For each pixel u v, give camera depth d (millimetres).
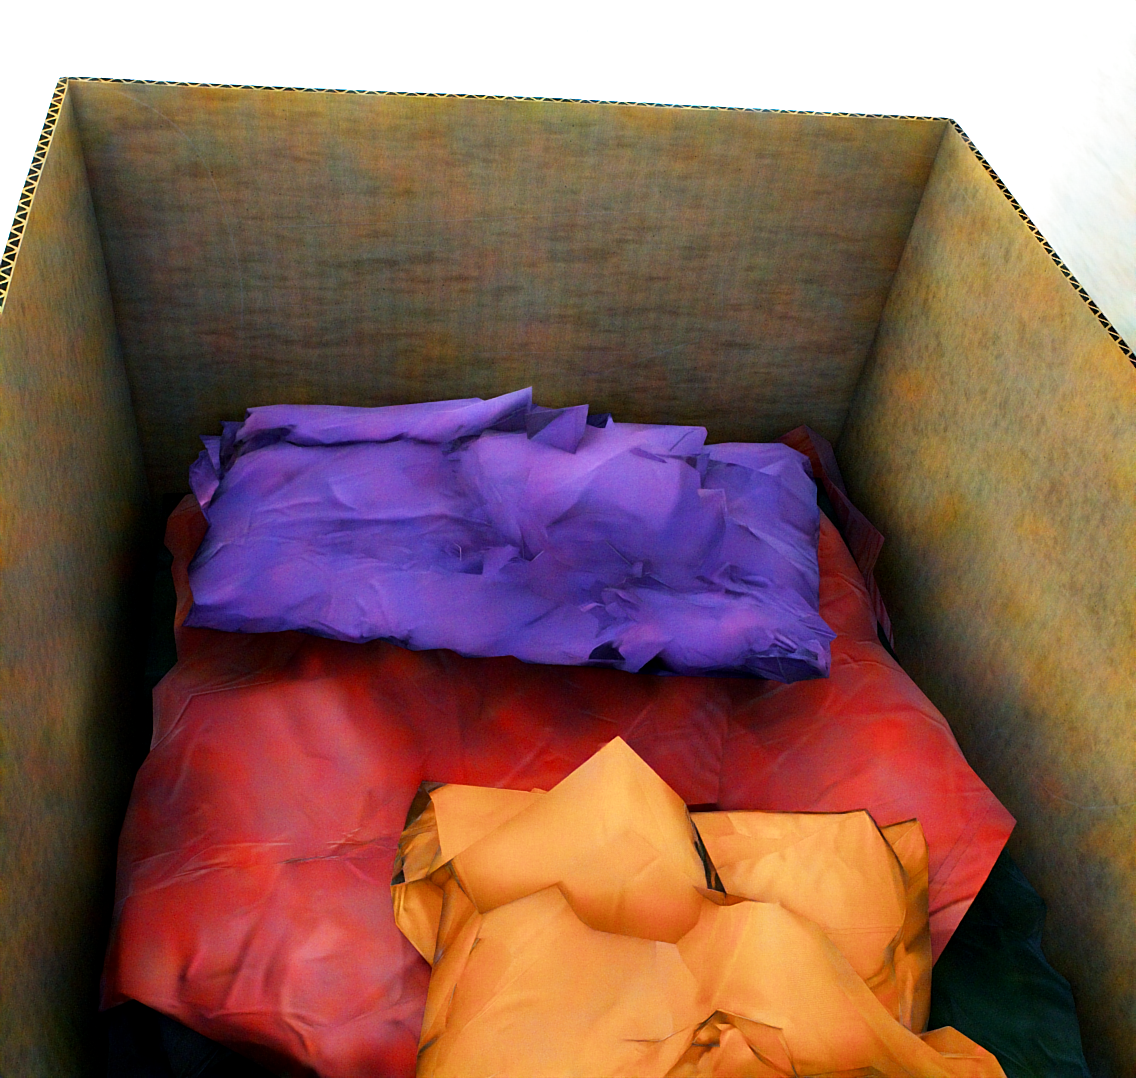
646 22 5788
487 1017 330
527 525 416
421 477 445
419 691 471
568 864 344
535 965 337
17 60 1967
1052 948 458
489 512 433
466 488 447
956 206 506
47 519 378
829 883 368
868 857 378
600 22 5715
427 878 355
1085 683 430
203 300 508
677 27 5796
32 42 1952
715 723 468
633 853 339
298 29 2026
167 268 494
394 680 464
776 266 549
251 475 455
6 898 315
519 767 441
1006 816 439
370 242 502
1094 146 494
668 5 5971
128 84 439
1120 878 416
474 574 442
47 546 376
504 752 451
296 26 2022
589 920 339
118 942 373
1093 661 425
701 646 424
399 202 492
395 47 2082
